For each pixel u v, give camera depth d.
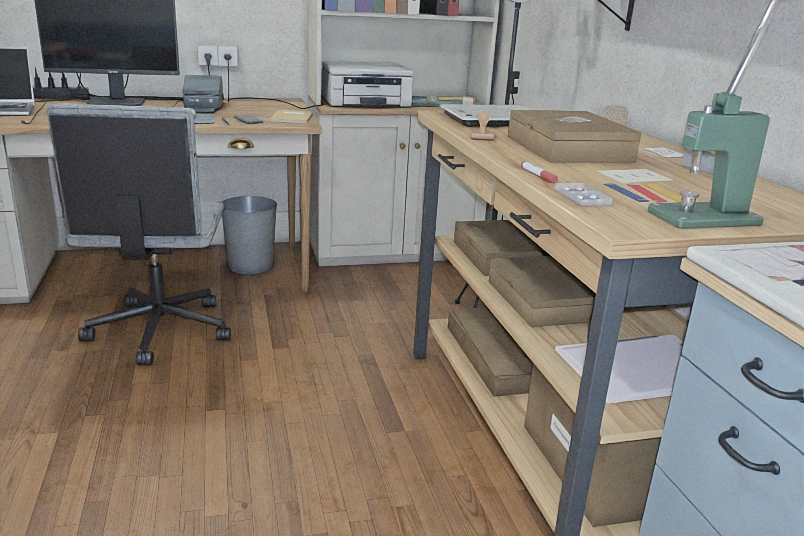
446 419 2.231
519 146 1.848
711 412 1.183
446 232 3.400
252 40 3.240
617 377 1.583
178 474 1.924
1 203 2.615
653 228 1.258
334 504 1.845
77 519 1.749
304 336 2.696
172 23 2.913
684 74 1.961
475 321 2.416
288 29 3.259
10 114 2.649
